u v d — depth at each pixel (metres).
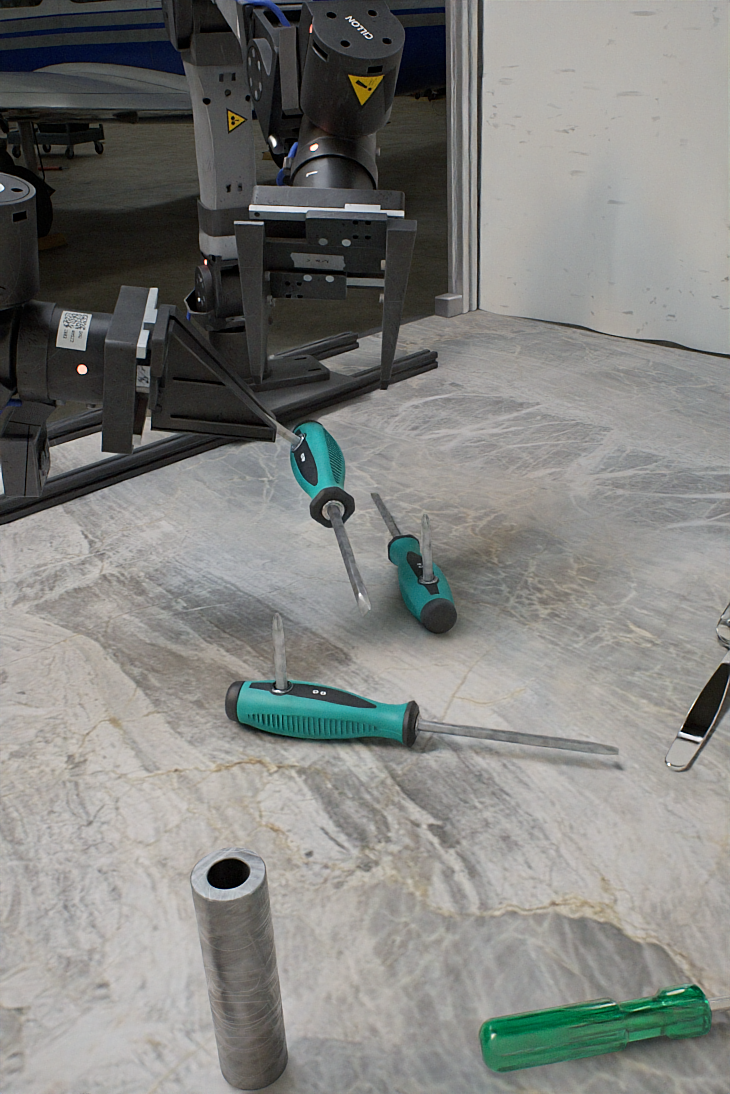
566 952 0.489
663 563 0.818
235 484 0.993
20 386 0.631
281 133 0.784
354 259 0.704
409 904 0.519
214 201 1.042
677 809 0.571
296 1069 0.441
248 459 1.048
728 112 1.172
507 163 1.397
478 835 0.560
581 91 1.298
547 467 0.995
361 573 0.826
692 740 0.618
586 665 0.698
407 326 1.456
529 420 1.109
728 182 1.202
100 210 7.133
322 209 0.682
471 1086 0.431
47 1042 0.458
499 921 0.507
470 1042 0.449
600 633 0.732
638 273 1.318
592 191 1.333
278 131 0.775
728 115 1.173
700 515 0.889
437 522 0.901
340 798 0.591
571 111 1.315
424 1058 0.443
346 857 0.550
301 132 0.748
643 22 1.201
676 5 1.174
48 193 5.939
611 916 0.507
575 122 1.318
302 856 0.552
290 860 0.550
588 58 1.276
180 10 0.933
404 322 1.486
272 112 0.759
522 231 1.421
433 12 5.417
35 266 0.614
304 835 0.566
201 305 1.112
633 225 1.298
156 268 5.394
